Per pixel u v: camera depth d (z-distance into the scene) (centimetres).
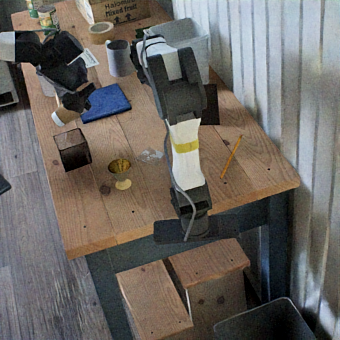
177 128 110.3
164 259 217.9
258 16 141.5
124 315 157.5
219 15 169.8
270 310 168.2
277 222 156.1
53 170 155.7
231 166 149.5
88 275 234.1
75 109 152.5
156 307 190.6
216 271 173.1
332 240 136.6
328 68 114.4
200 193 124.5
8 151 309.0
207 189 126.1
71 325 214.8
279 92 142.8
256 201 150.4
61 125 157.0
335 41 108.5
